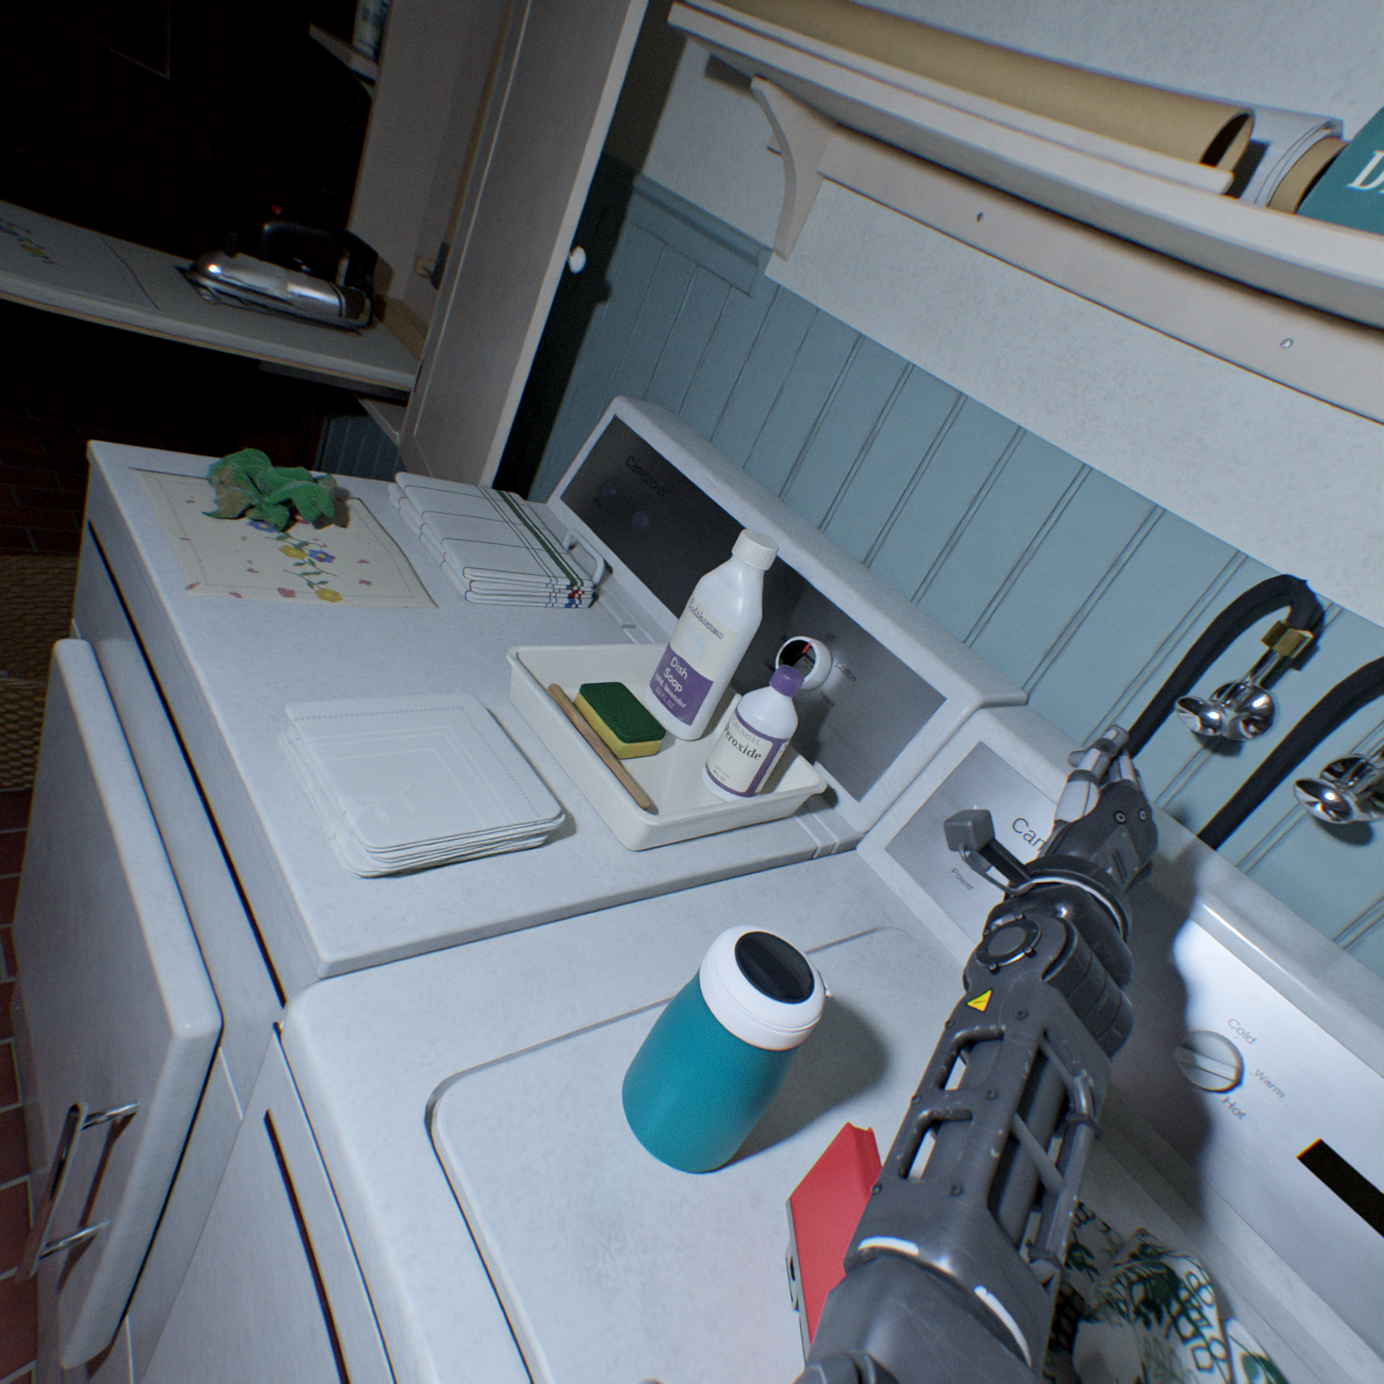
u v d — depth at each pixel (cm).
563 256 117.5
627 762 87.3
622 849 76.9
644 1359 46.1
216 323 145.7
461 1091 53.2
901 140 96.8
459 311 146.2
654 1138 53.9
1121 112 70.0
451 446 143.6
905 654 95.0
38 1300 114.0
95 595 98.3
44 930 102.3
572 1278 47.6
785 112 106.4
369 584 95.0
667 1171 54.4
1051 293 94.7
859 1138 50.7
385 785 66.0
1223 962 72.1
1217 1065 68.6
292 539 96.2
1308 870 80.2
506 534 110.1
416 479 112.6
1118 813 56.7
